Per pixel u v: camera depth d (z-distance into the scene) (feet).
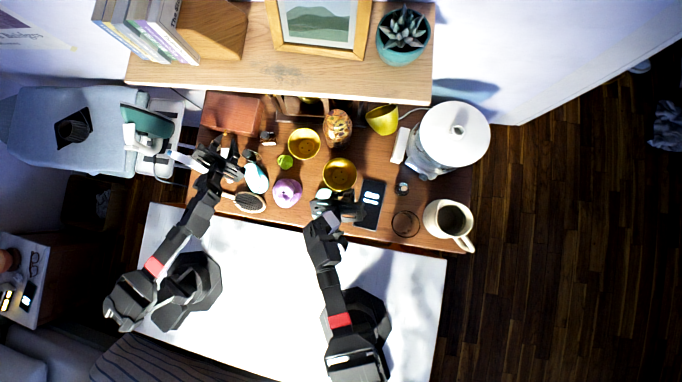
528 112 3.386
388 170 3.412
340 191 3.059
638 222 4.691
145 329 3.899
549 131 5.380
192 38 1.953
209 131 4.063
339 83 1.970
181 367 5.055
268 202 3.702
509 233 5.294
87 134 4.329
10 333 5.739
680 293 4.232
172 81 2.298
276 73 2.092
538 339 4.853
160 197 7.244
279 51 2.116
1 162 5.847
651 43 1.764
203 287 3.569
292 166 3.702
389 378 3.074
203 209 2.674
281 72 2.084
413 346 3.097
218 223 3.891
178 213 4.056
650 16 1.507
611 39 1.810
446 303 5.375
